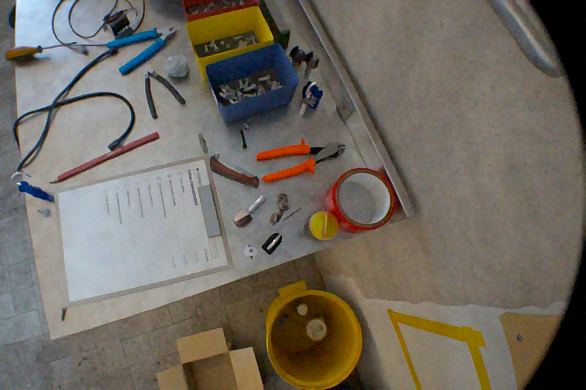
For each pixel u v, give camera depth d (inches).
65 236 21.01
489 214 14.64
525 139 11.43
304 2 24.62
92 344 49.03
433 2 13.64
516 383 14.48
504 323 14.44
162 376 41.33
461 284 18.28
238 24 24.80
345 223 20.06
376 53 19.66
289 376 36.53
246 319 51.08
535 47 7.36
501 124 12.43
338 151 22.87
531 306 13.06
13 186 56.00
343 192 22.67
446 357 22.02
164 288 20.47
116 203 21.78
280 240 19.69
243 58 22.69
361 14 19.62
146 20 26.54
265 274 53.16
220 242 21.25
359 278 35.86
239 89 23.87
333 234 20.29
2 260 52.11
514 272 13.81
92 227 21.26
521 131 11.51
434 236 19.82
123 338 49.55
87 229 21.21
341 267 41.15
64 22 26.42
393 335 31.02
